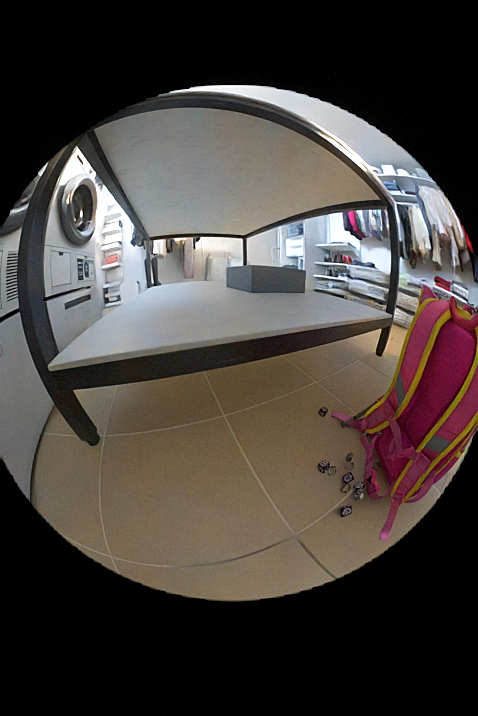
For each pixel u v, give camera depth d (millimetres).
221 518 157
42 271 247
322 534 93
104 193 1192
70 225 312
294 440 310
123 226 1836
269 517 154
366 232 1251
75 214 441
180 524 136
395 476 118
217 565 60
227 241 2649
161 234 1465
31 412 157
